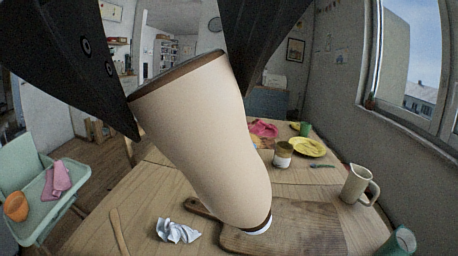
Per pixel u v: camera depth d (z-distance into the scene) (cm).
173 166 51.3
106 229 22.9
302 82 242.1
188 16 383.8
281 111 216.3
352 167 40.9
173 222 30.7
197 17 395.4
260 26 5.9
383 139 76.2
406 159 52.6
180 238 27.0
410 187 44.3
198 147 6.9
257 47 6.6
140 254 20.8
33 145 33.8
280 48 228.6
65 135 152.3
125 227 25.5
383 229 24.5
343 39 130.0
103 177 121.4
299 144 76.2
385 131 75.0
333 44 153.1
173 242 25.7
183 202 37.2
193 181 8.8
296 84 244.5
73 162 40.9
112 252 18.5
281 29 5.6
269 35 5.7
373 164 82.5
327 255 21.6
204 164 7.6
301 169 56.3
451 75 22.4
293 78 241.9
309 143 77.4
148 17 360.9
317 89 201.1
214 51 6.6
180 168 8.3
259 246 25.6
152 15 347.7
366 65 102.9
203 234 29.1
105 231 22.4
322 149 69.4
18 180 20.4
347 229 28.5
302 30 213.2
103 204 29.0
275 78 217.8
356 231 27.1
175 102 5.7
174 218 31.8
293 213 34.3
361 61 103.6
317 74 202.5
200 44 238.9
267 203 11.3
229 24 7.6
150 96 5.5
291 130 95.4
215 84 6.4
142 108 5.8
